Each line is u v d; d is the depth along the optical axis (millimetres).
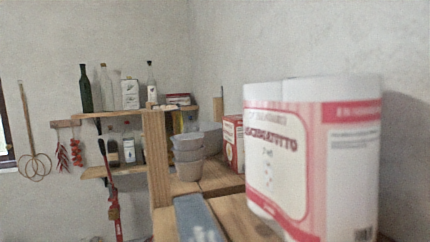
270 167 343
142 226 1725
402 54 294
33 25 1399
